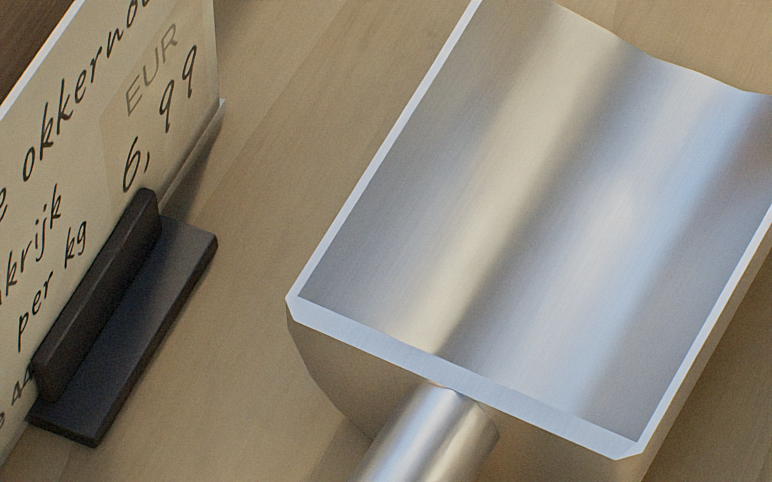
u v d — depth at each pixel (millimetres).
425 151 581
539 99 614
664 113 625
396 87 637
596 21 650
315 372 546
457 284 586
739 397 573
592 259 598
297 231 608
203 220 611
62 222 546
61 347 562
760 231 539
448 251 587
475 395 517
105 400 571
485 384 518
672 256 593
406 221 578
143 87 565
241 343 587
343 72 641
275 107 634
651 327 577
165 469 565
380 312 570
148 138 582
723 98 627
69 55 514
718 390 574
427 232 583
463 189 594
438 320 580
